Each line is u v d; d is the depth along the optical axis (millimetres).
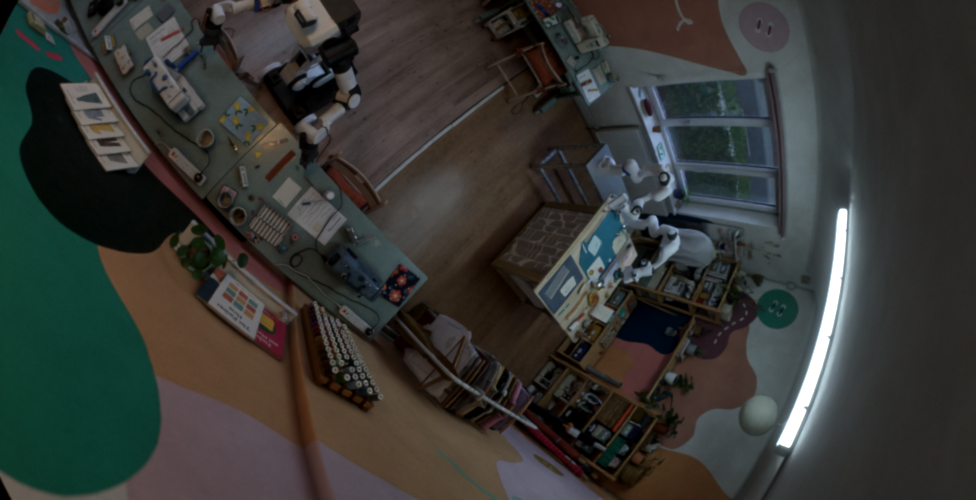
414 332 2033
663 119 3194
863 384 426
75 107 341
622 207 2747
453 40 2587
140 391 281
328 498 451
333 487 479
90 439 126
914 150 279
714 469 2365
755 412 1689
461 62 2695
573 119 3651
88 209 358
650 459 2862
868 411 326
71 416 114
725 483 2182
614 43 2596
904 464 114
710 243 3511
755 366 2850
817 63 1309
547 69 2510
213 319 701
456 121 2821
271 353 861
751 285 3535
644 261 2757
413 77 2485
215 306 723
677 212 3901
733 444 2429
